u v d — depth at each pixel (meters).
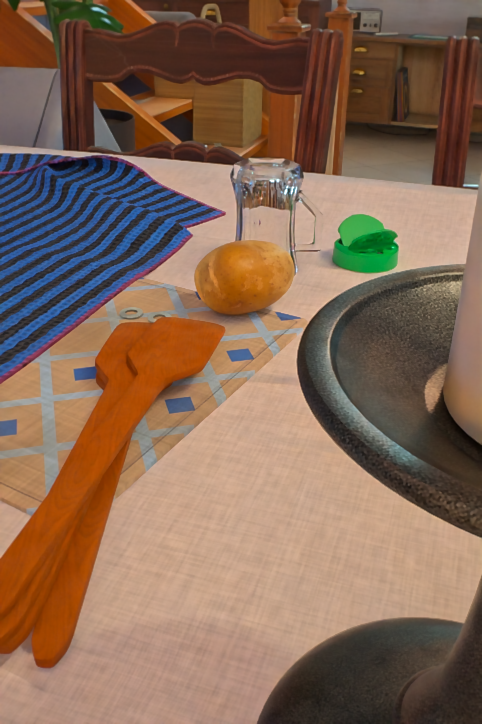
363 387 0.169
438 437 0.163
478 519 0.122
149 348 0.495
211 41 1.051
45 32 2.383
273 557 0.359
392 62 4.478
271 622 0.323
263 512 0.389
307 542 0.369
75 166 0.959
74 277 0.658
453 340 0.171
